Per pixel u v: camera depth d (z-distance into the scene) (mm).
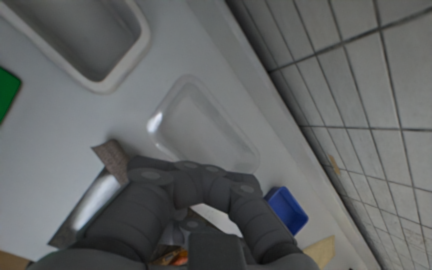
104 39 287
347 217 576
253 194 129
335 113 319
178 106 361
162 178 112
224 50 337
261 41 309
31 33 224
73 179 343
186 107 367
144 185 101
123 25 288
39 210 342
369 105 262
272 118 410
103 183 363
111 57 298
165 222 104
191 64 343
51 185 335
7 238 340
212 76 363
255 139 446
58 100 296
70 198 353
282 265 81
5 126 286
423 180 299
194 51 337
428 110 214
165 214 104
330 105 312
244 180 148
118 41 294
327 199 566
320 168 457
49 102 294
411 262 587
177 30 318
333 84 276
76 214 366
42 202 339
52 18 261
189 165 134
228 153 435
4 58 261
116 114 330
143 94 334
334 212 615
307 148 419
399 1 163
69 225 369
